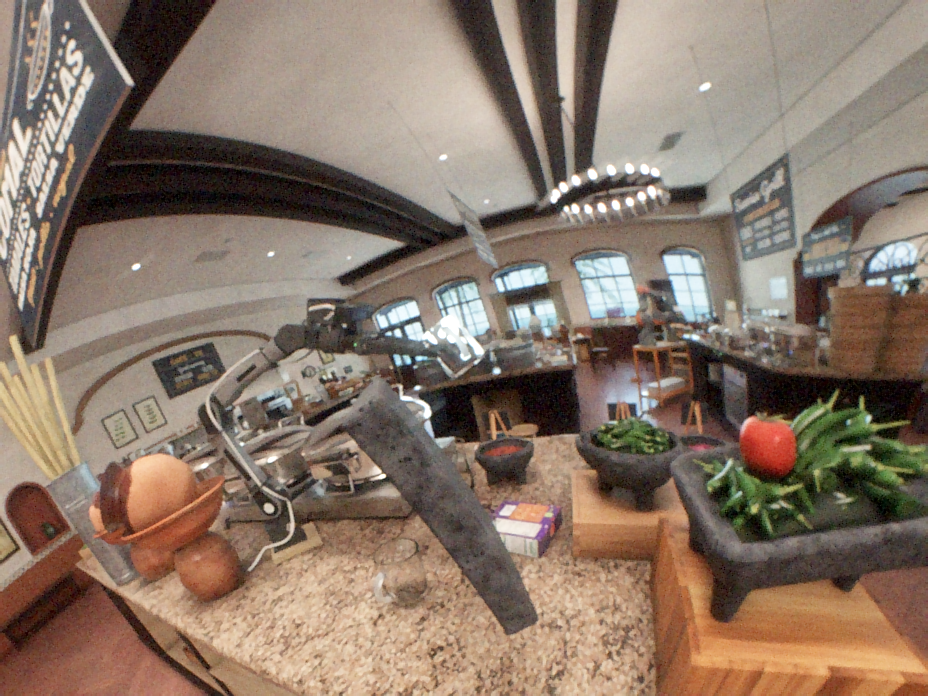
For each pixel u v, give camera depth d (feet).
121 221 7.115
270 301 21.808
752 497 0.376
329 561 2.668
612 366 14.802
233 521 4.655
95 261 8.754
